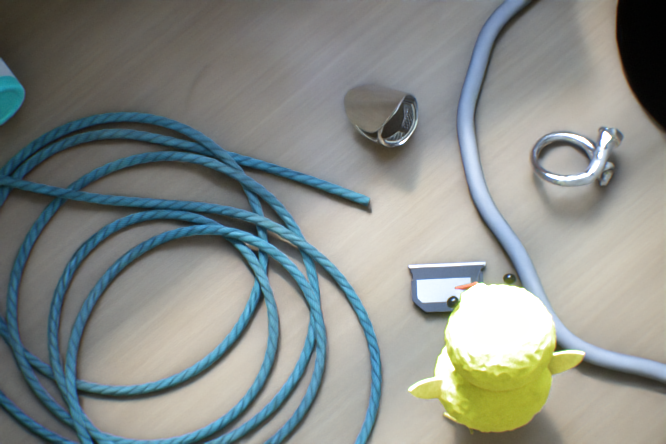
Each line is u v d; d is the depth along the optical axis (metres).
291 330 0.550
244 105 0.564
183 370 0.548
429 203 0.558
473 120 0.557
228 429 0.545
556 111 0.563
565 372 0.547
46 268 0.554
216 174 0.560
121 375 0.548
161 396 0.547
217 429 0.542
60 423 0.545
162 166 0.560
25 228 0.557
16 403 0.546
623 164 0.560
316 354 0.545
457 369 0.491
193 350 0.549
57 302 0.548
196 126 0.563
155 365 0.548
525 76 0.565
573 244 0.555
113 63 0.567
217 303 0.552
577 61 0.566
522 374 0.482
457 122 0.558
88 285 0.553
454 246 0.555
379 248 0.555
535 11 0.569
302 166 0.560
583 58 0.566
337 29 0.569
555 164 0.560
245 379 0.548
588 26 0.568
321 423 0.545
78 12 0.570
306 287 0.546
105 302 0.552
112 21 0.569
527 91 0.564
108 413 0.546
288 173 0.555
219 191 0.559
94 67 0.567
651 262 0.554
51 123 0.563
